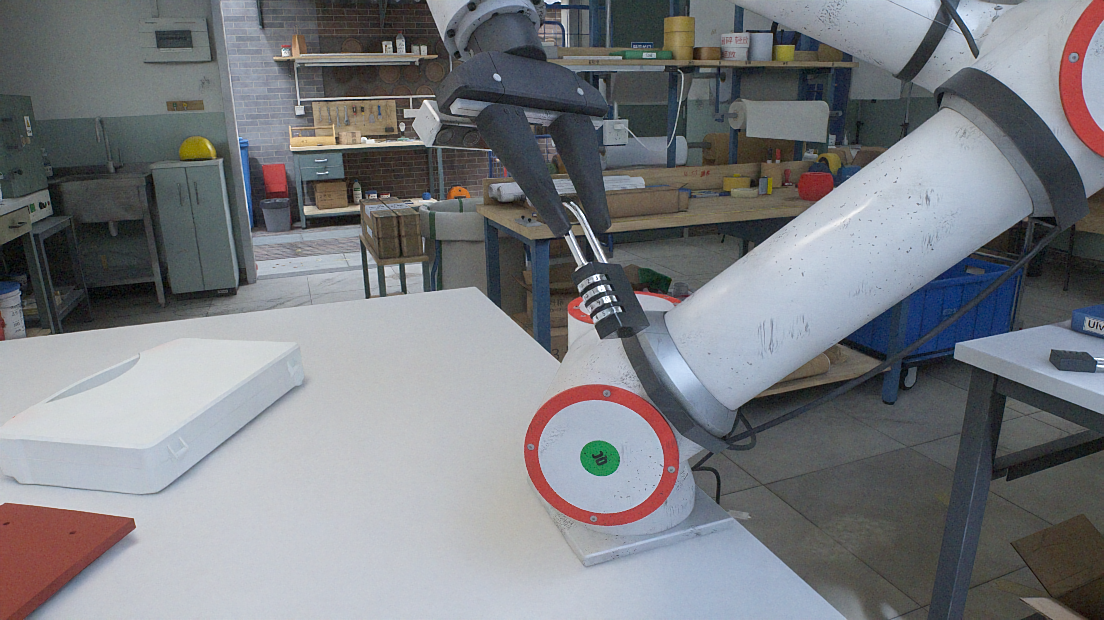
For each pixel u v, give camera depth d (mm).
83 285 3882
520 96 459
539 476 529
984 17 524
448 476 814
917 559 1738
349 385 1089
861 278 453
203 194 4196
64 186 3835
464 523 721
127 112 4292
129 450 763
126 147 4341
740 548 668
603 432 507
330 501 766
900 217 440
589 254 2719
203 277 4319
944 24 525
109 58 4181
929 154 437
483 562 658
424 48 7260
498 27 472
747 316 480
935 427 2441
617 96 2653
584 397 502
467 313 1454
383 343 1281
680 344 502
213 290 4406
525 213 2194
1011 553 1743
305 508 753
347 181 7199
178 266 4250
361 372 1142
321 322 1416
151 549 683
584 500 527
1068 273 4066
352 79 7221
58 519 692
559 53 2350
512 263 2747
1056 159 398
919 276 454
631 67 2288
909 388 2748
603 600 603
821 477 2142
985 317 2801
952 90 435
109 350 1274
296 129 6801
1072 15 386
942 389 2759
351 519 731
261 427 949
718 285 505
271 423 961
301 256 5599
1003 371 1003
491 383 1085
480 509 746
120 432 791
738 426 2497
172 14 4240
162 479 780
